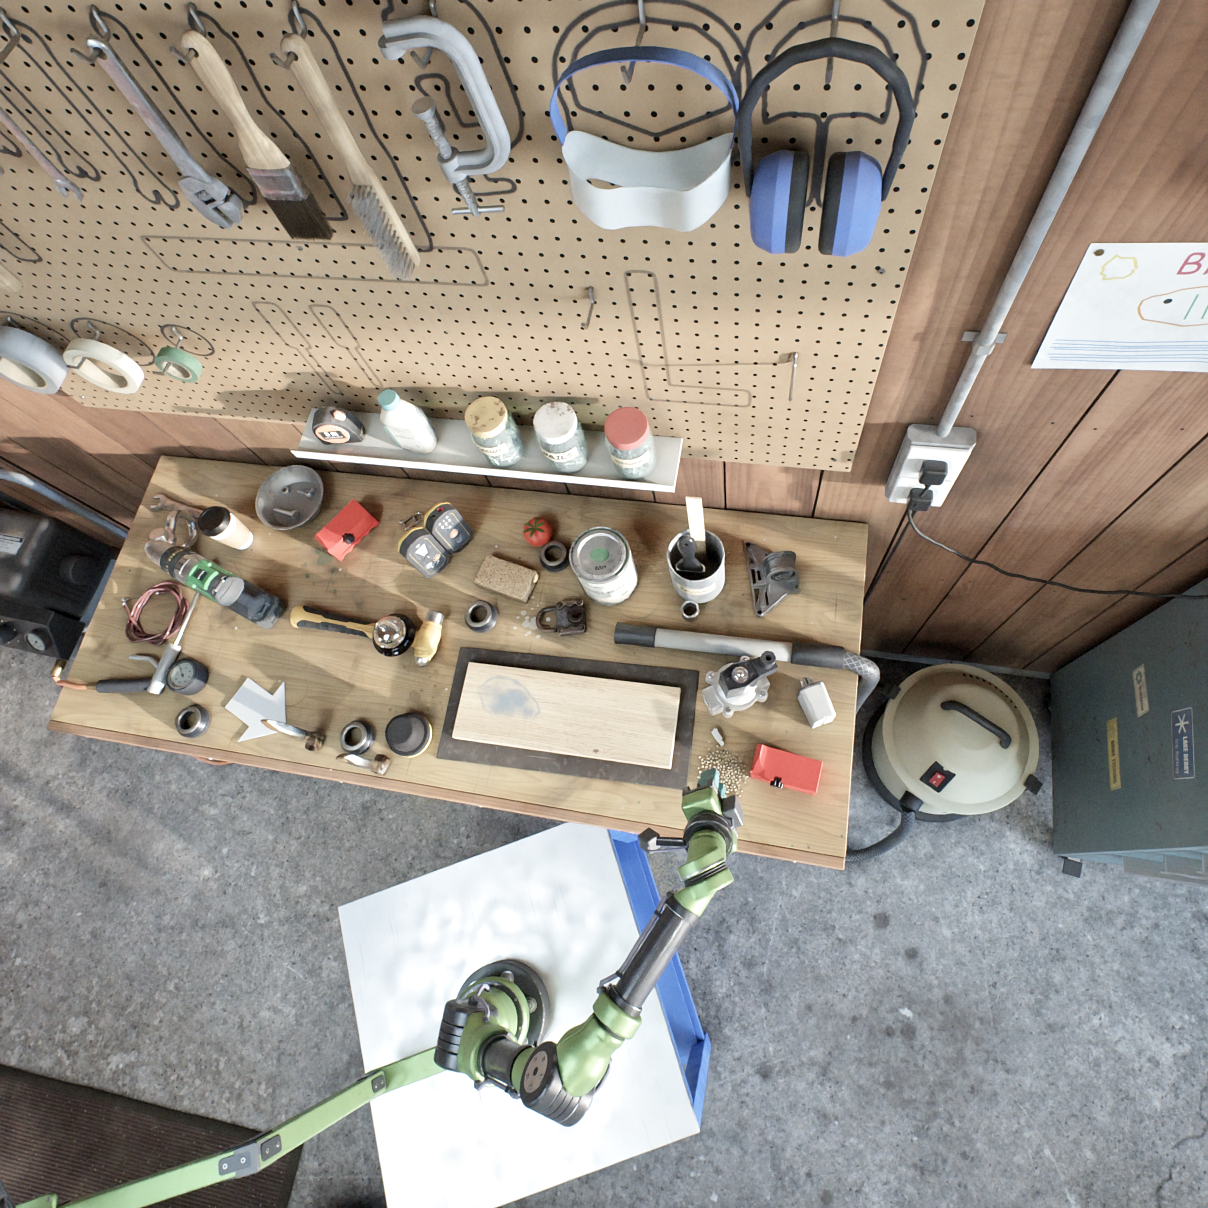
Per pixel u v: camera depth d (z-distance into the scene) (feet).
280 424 4.815
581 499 5.016
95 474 6.248
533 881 4.798
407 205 2.776
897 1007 6.309
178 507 5.379
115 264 3.403
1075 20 1.923
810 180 2.390
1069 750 6.106
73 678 5.029
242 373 4.121
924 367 3.264
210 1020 6.958
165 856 7.551
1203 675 4.389
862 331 2.991
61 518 7.607
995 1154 5.885
